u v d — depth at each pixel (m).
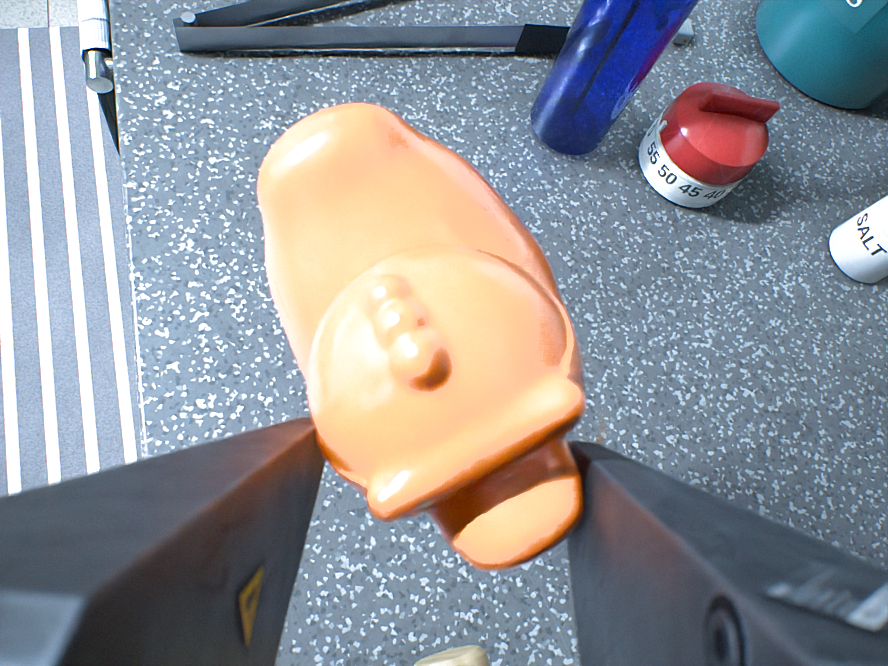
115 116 0.734
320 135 0.141
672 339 0.385
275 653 0.106
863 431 0.389
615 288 0.390
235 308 0.340
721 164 0.380
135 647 0.054
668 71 0.460
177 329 0.330
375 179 0.143
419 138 0.151
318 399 0.110
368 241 0.144
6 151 1.297
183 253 0.345
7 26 1.399
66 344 1.193
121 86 0.371
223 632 0.077
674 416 0.368
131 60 0.378
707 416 0.372
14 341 1.177
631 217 0.410
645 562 0.080
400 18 0.429
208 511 0.069
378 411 0.103
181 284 0.339
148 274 0.337
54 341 1.191
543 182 0.406
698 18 0.485
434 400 0.101
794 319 0.408
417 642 0.302
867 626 0.051
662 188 0.413
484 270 0.109
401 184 0.145
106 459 1.140
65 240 1.259
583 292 0.384
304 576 0.302
